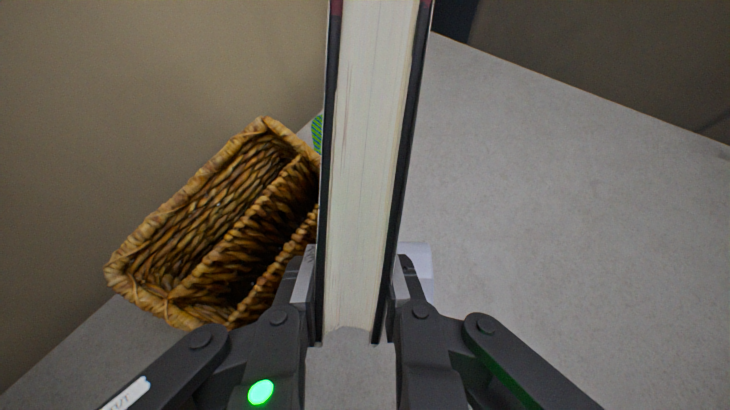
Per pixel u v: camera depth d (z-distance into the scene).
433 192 0.633
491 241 0.570
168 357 0.060
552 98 0.735
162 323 0.545
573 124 0.691
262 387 0.050
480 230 0.583
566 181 0.620
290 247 0.438
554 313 0.501
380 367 0.483
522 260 0.548
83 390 0.503
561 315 0.499
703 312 0.486
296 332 0.067
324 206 0.075
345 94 0.067
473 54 0.839
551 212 0.590
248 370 0.058
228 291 0.457
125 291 0.337
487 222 0.590
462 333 0.073
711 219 0.558
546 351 0.476
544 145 0.669
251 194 0.498
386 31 0.062
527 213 0.593
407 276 0.098
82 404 0.493
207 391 0.063
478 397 0.072
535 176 0.632
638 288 0.510
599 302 0.504
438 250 0.570
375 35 0.062
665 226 0.558
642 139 0.656
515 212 0.596
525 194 0.613
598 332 0.483
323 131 0.067
